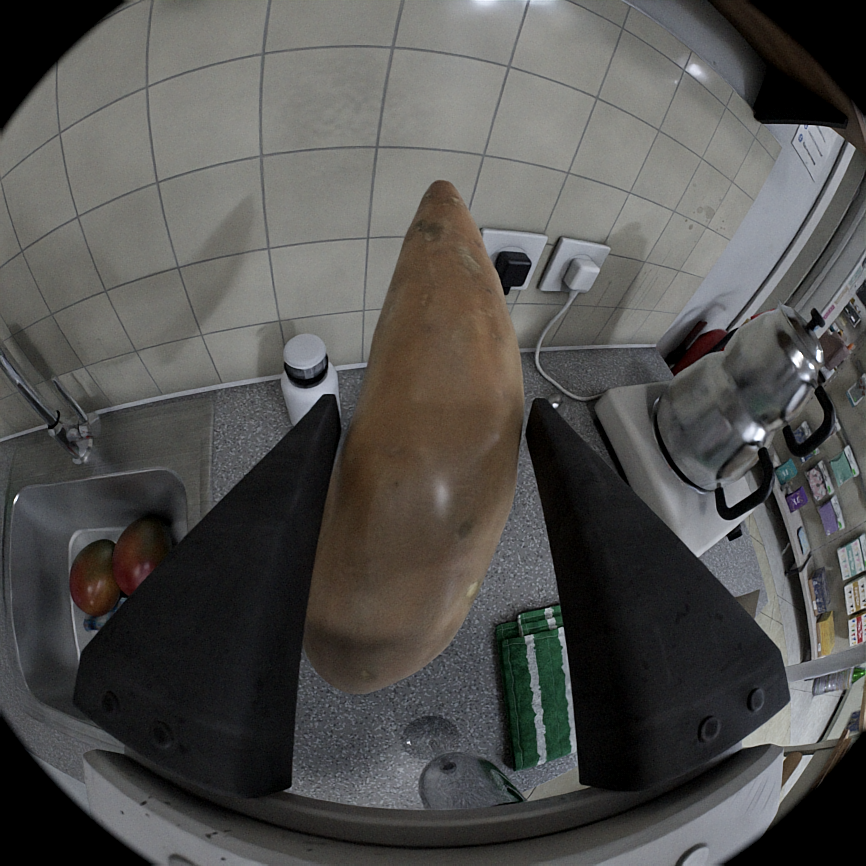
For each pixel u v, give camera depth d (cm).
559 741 25.6
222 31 9.0
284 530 5.8
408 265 10.1
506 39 15.7
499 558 38.3
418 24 13.8
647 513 6.2
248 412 42.1
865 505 88.1
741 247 43.8
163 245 23.7
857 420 98.2
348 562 8.3
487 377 9.2
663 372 62.0
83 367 29.2
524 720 27.3
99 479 32.4
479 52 16.9
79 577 28.7
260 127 18.6
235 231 26.3
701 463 35.8
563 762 25.1
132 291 25.7
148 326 30.3
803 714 72.8
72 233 16.2
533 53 17.0
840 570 100.6
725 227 38.2
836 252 59.1
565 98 21.5
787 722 73.9
